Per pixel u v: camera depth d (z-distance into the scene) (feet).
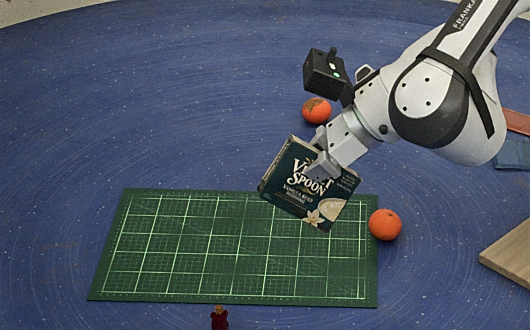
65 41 8.049
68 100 7.369
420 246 6.201
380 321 5.675
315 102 7.161
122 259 6.003
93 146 6.922
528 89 7.704
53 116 7.197
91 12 8.447
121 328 5.566
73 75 7.646
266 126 7.186
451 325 5.669
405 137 4.309
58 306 5.685
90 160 6.793
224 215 6.363
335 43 8.169
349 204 6.494
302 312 5.712
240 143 7.009
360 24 8.438
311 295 5.812
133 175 6.676
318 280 5.914
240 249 6.110
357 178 4.898
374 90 4.677
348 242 6.195
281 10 8.588
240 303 5.740
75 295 5.759
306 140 7.065
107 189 6.548
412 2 8.787
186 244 6.130
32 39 8.057
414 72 4.294
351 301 5.783
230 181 6.660
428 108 4.206
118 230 6.213
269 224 6.307
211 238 6.182
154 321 5.617
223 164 6.807
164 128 7.124
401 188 6.661
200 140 7.022
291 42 8.158
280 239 6.196
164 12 8.490
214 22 8.381
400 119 4.274
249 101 7.439
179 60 7.874
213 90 7.543
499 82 7.771
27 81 7.556
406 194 6.612
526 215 6.478
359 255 6.103
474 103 4.325
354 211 6.438
